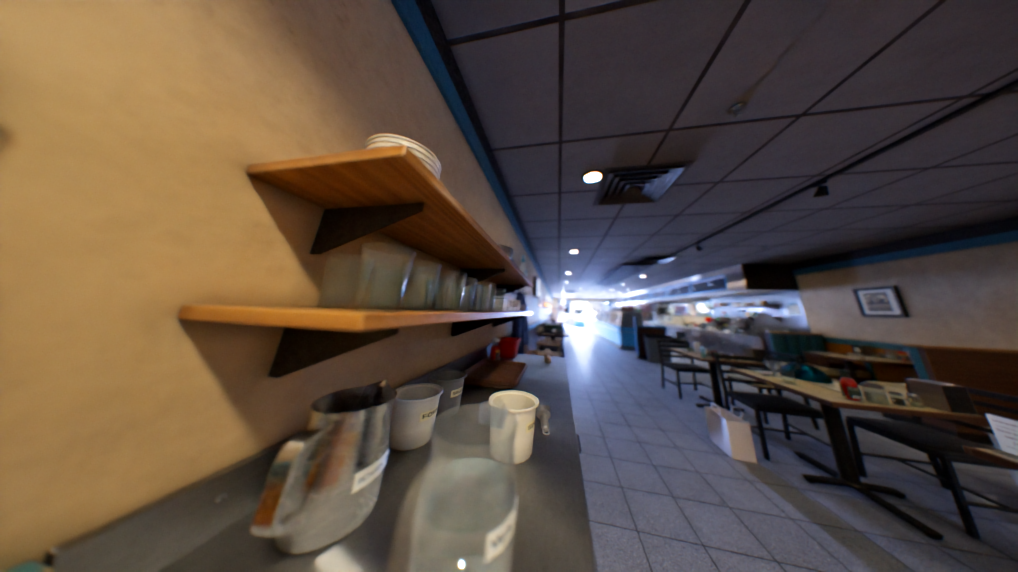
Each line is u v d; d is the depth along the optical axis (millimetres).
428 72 777
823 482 1353
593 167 1604
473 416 643
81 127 216
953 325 2395
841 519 1125
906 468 1547
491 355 1289
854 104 1068
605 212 2309
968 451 793
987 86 965
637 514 1108
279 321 238
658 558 911
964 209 1975
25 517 195
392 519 324
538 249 3792
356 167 302
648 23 801
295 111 389
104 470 229
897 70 918
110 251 230
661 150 1413
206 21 291
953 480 1114
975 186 1649
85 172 218
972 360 2053
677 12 769
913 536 1049
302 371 405
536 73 985
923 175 1551
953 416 1087
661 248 3464
